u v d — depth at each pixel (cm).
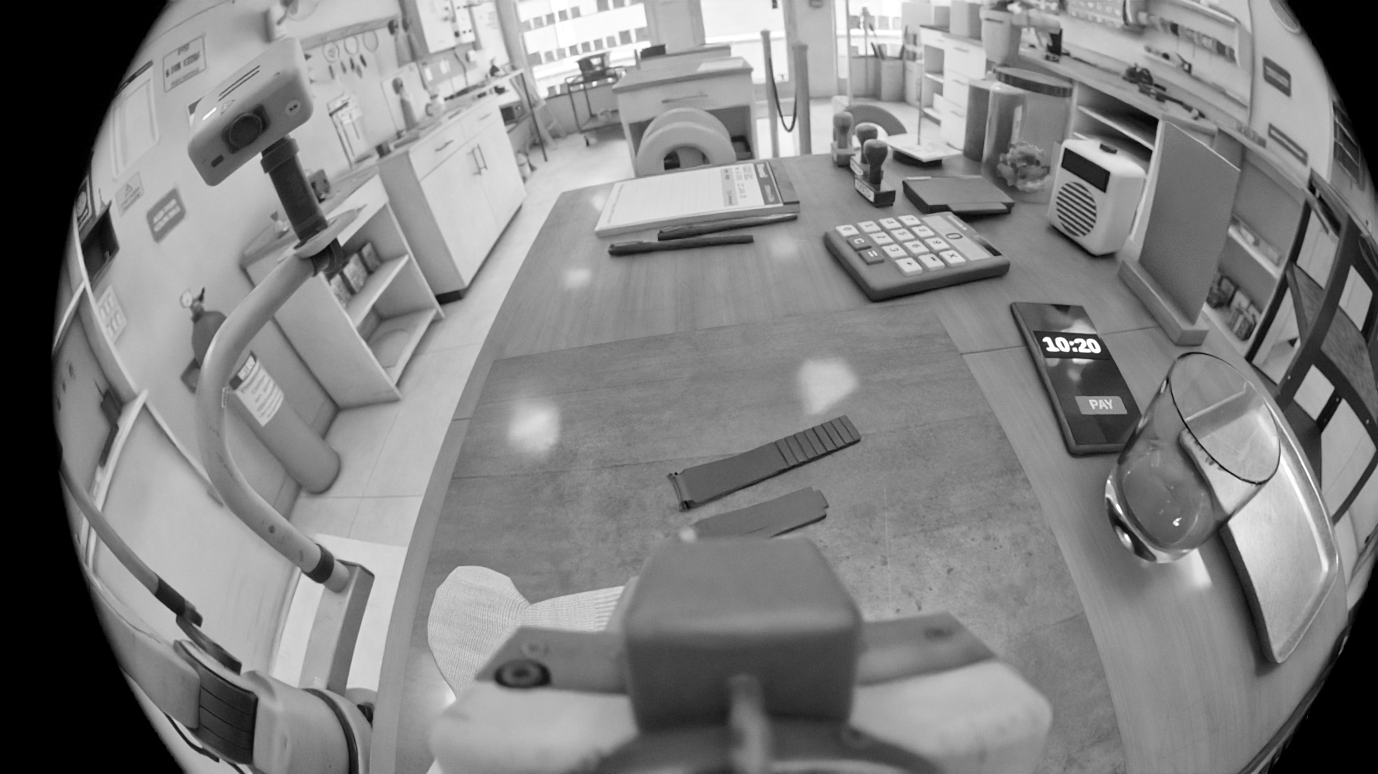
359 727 19.9
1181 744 10.0
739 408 30.2
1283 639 9.6
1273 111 74.1
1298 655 7.7
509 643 6.4
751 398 30.7
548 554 24.0
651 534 24.4
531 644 6.4
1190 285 27.2
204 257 95.7
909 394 29.3
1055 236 42.2
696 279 41.8
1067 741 13.1
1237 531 16.7
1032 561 20.1
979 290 36.5
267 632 84.7
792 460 26.4
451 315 215.6
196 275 92.3
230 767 34.8
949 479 24.5
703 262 43.7
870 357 32.1
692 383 32.3
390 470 146.2
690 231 47.1
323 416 164.1
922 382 29.9
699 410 30.4
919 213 47.1
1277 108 70.1
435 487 28.1
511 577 23.0
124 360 55.6
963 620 18.8
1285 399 61.9
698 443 28.5
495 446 30.1
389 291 198.6
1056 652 16.5
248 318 21.0
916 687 5.0
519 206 305.3
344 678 24.2
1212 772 7.0
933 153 55.4
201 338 86.1
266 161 20.5
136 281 59.9
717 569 5.7
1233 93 96.5
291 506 135.0
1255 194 108.3
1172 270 29.5
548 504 26.4
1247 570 13.8
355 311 155.8
